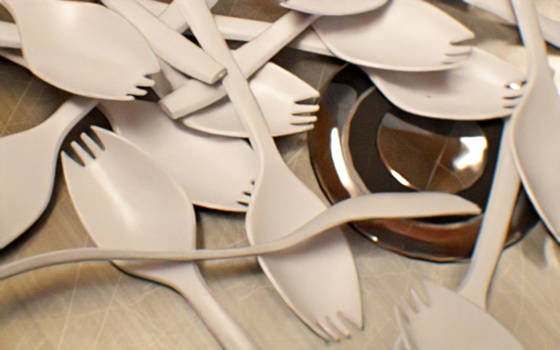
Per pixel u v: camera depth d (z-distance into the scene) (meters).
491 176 0.432
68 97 0.440
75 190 0.413
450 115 0.433
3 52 0.437
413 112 0.436
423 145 0.433
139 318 0.397
